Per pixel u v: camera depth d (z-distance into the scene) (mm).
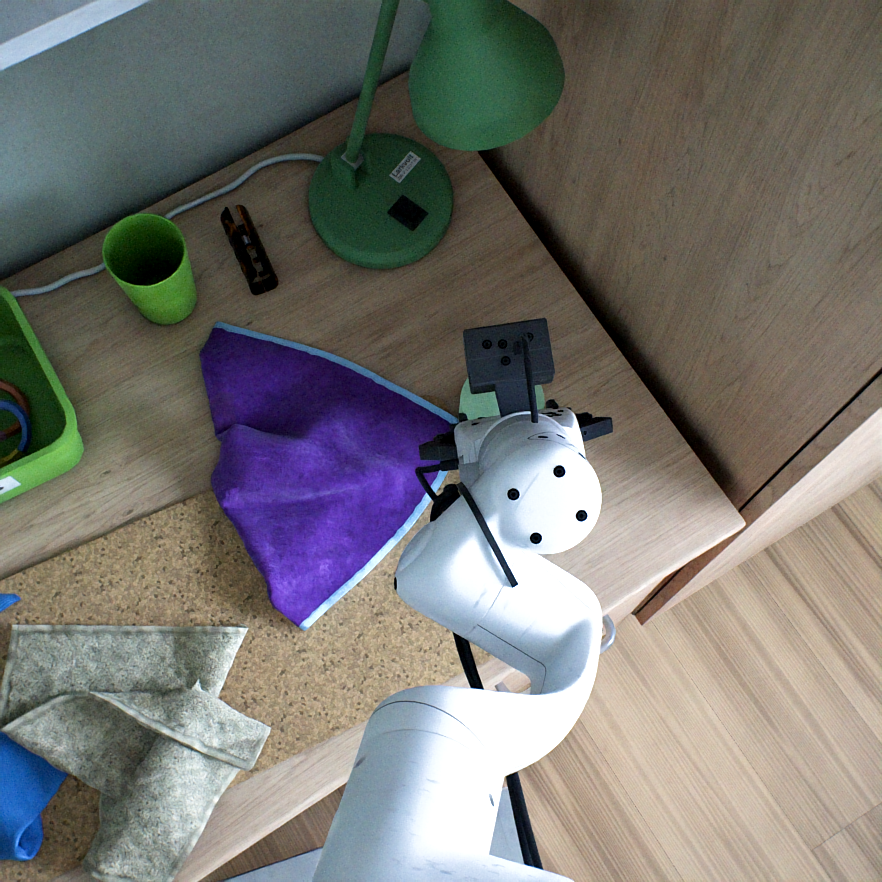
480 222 1255
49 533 1145
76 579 1129
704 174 927
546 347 927
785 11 746
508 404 935
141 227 1151
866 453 1227
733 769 1809
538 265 1241
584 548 1149
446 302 1226
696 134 907
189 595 1126
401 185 1241
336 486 1136
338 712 1095
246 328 1214
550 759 1808
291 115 1290
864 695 1846
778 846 1778
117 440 1175
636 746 1816
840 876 1768
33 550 1140
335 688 1101
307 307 1222
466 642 839
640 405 1195
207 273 1231
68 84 1067
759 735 1825
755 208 887
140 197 1264
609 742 1817
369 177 1243
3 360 1195
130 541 1141
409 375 1201
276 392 1188
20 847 1048
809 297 886
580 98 1047
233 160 1300
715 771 1807
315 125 1286
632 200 1058
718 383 1098
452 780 636
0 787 1064
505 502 774
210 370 1182
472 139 912
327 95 1296
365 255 1218
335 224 1226
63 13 684
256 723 1082
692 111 896
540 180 1221
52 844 1059
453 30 869
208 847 1062
